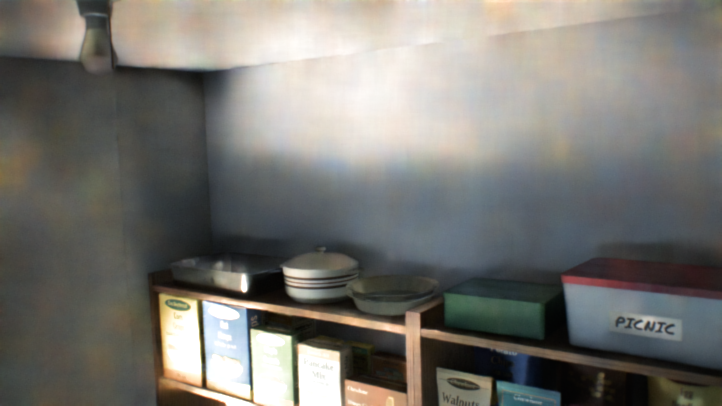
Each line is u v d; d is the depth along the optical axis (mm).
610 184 1614
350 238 2100
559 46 1652
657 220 1560
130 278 2204
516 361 1725
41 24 1404
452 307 1610
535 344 1474
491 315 1555
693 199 1510
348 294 1811
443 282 1918
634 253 1598
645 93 1547
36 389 1956
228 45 1784
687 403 1493
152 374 2289
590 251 1660
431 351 1676
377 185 2018
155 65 2170
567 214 1684
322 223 2161
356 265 1944
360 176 2052
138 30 1513
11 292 1887
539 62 1686
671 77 1511
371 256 2059
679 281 1337
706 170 1488
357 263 1952
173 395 2327
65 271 2017
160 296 2239
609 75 1589
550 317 1529
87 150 2062
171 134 2318
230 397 2065
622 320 1372
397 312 1742
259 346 1982
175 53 1905
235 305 2043
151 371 2285
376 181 2019
